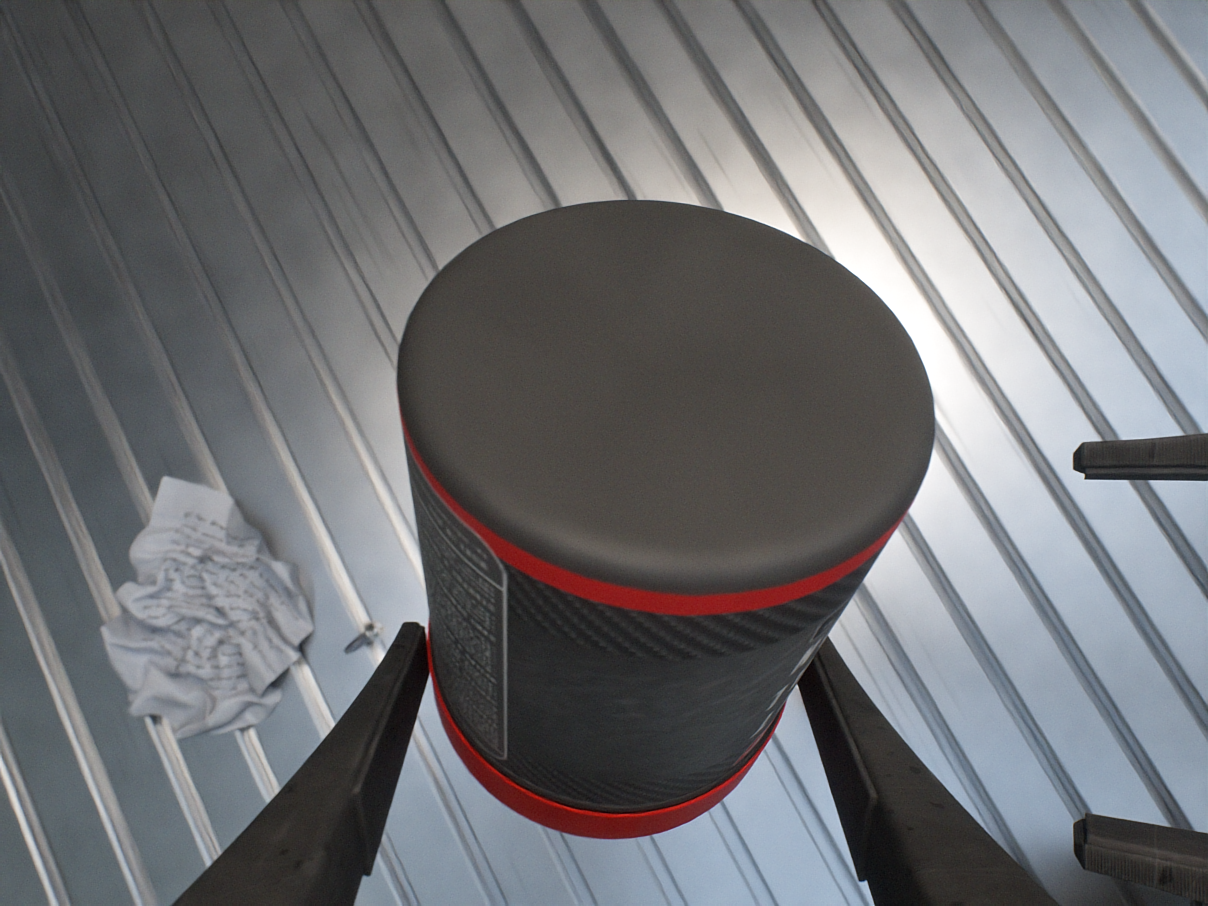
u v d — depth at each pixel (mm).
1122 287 522
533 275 120
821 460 101
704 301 119
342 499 519
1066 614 490
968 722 482
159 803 492
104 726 501
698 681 109
